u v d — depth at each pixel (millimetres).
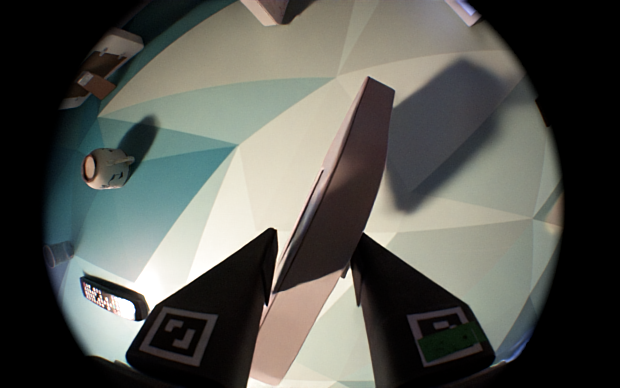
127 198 343
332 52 306
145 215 344
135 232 349
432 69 299
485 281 329
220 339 56
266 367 101
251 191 332
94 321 383
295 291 104
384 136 125
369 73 307
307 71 311
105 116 331
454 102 303
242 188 332
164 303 66
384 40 299
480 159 310
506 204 314
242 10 302
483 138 306
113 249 356
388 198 324
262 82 315
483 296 332
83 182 347
